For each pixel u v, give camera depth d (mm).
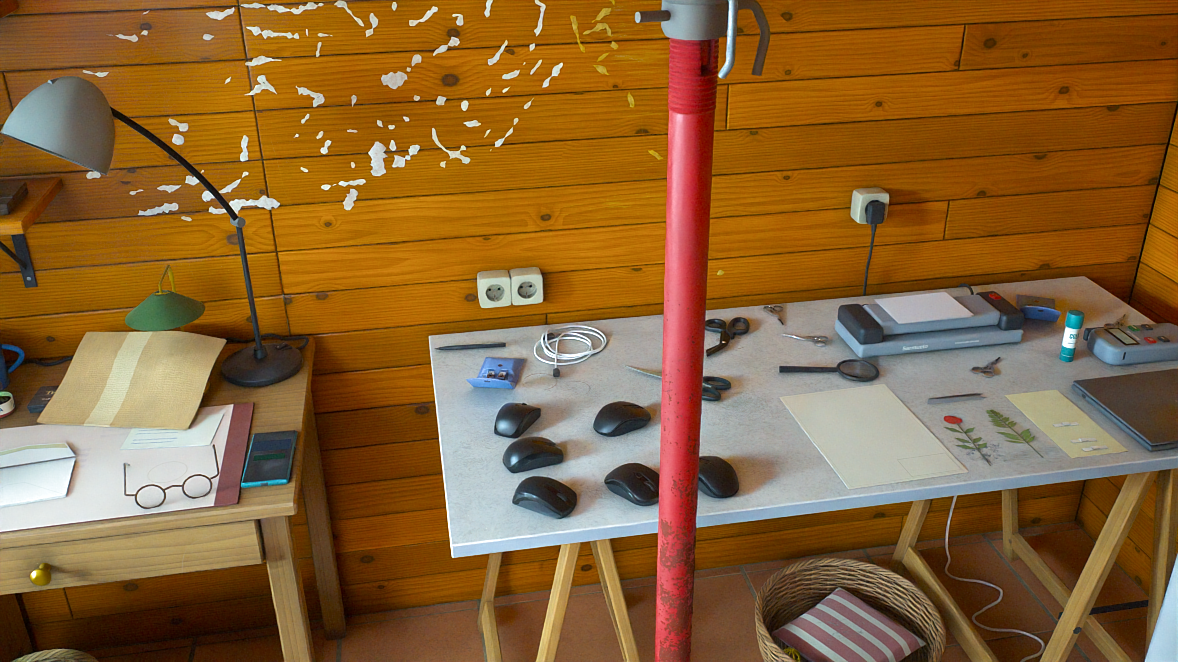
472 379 1892
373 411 2245
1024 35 2130
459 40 1934
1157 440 1742
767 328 2175
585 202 2120
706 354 2059
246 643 2402
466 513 1619
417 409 2262
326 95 1934
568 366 2039
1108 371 1995
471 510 1626
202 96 1896
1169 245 2328
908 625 2407
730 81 2062
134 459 1717
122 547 1600
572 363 2045
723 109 2085
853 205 2220
